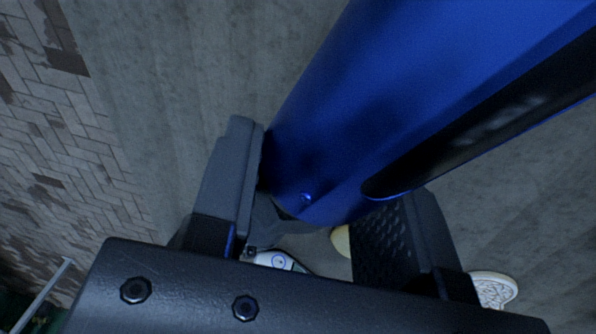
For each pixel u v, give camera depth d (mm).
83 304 52
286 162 96
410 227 97
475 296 84
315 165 87
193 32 250
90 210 2550
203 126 321
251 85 272
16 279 5076
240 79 270
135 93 313
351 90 67
